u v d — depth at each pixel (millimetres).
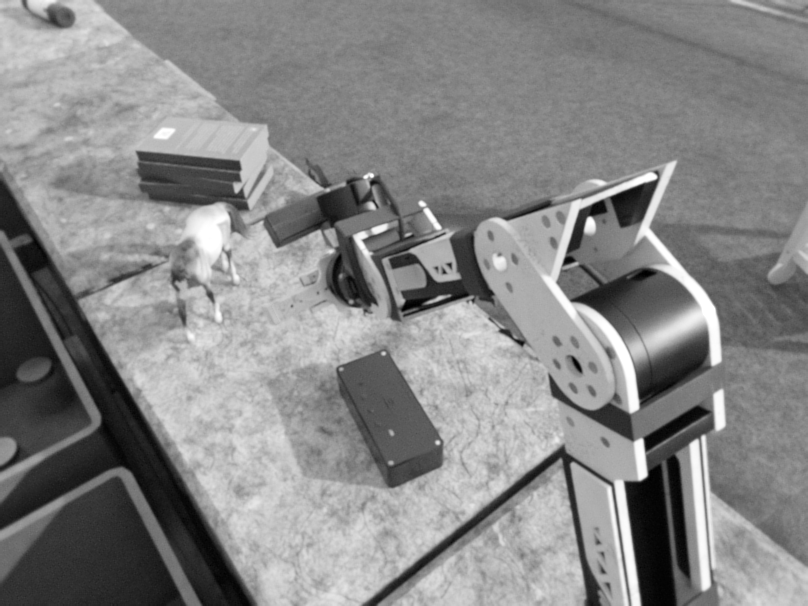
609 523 318
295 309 636
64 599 840
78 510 772
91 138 1200
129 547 867
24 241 2344
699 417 304
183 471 686
